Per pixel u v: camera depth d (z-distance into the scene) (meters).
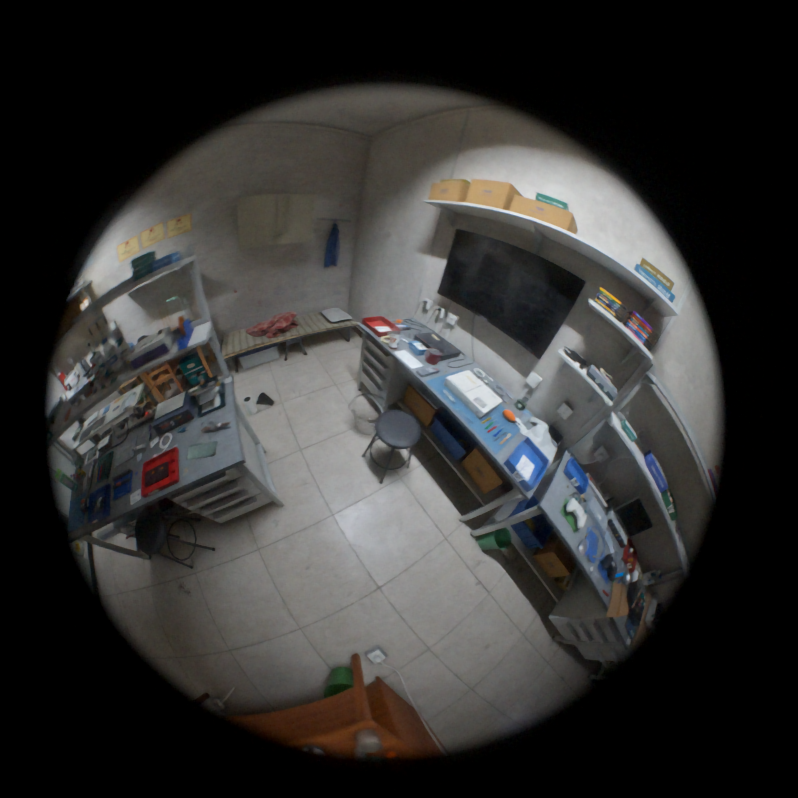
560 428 1.031
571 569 0.787
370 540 1.210
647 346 0.331
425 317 1.706
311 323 2.304
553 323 0.795
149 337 0.396
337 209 1.529
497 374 1.340
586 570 0.486
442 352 1.320
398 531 1.278
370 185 1.290
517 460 0.892
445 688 0.503
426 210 1.086
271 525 1.131
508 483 1.550
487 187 0.527
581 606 0.556
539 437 0.998
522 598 0.964
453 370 1.296
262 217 1.048
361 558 1.121
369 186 1.309
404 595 0.992
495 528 1.064
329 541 1.156
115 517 0.270
